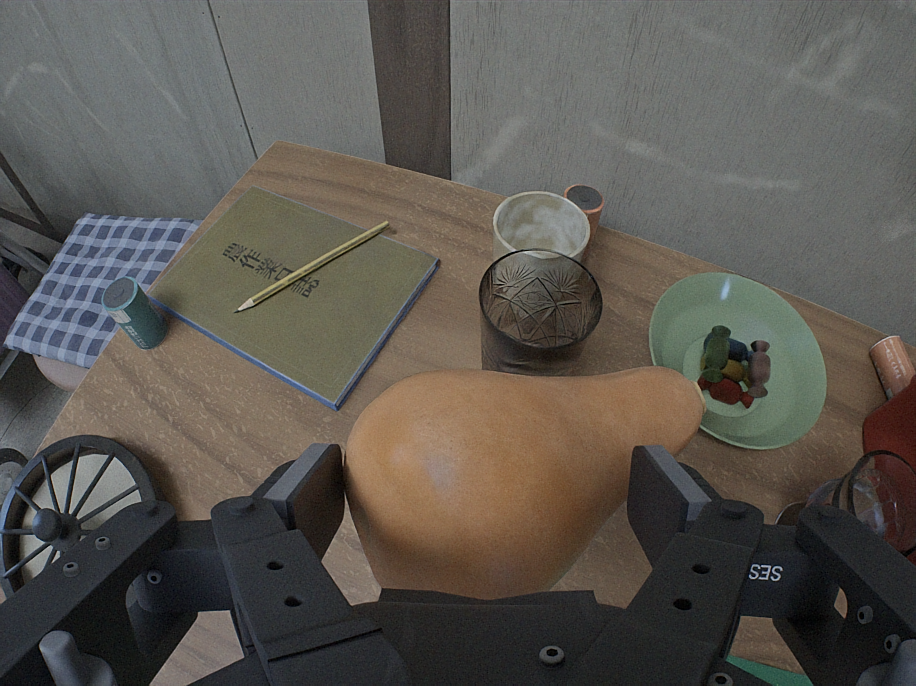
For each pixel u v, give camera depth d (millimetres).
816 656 68
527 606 67
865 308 434
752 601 82
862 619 57
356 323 403
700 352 395
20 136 829
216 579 87
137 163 747
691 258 454
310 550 71
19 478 314
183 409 378
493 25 378
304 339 396
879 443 329
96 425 369
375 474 118
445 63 423
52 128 757
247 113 566
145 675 71
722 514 87
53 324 581
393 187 499
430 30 400
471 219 476
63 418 371
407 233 467
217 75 529
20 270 1051
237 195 499
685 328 398
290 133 570
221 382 390
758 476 347
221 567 87
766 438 333
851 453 352
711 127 373
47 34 551
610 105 398
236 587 63
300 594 60
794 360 372
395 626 63
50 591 59
